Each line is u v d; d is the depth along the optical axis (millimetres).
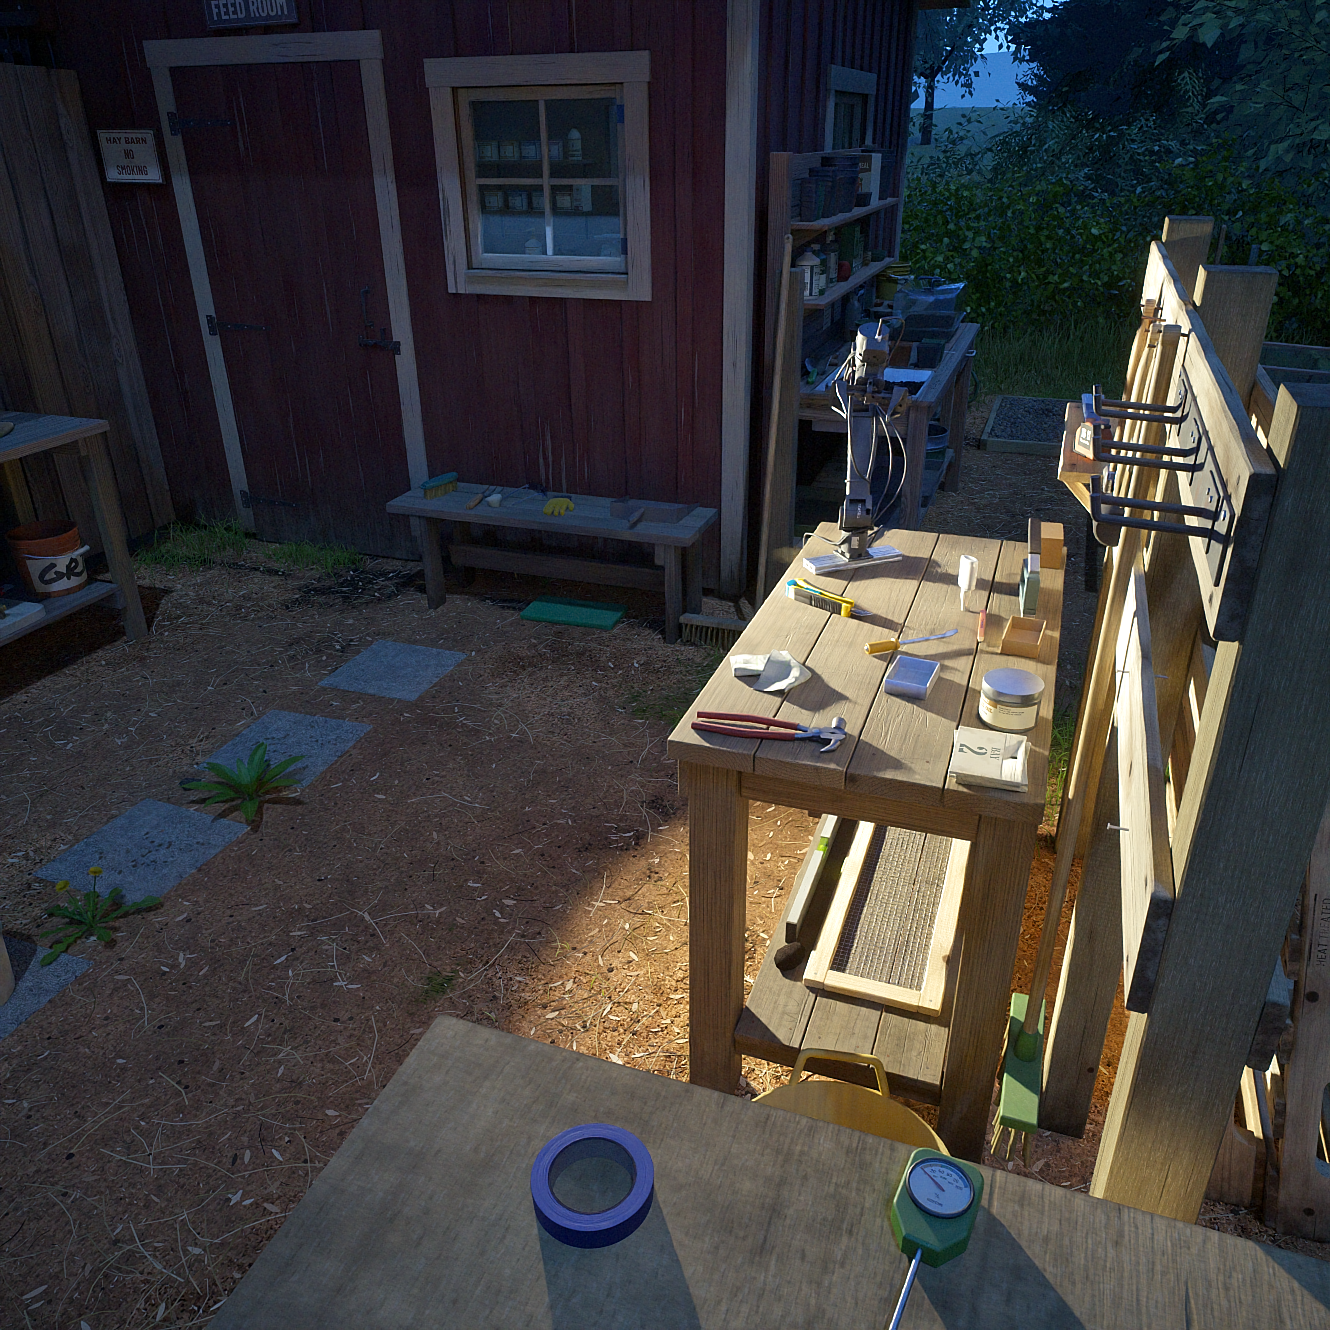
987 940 1815
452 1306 900
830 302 4163
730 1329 880
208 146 4466
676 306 4070
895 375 4540
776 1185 1000
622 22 3716
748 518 4510
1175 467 1063
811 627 2243
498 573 4860
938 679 2025
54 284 4569
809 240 4485
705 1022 2124
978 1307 894
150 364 5066
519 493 4450
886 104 6002
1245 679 838
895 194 6668
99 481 3988
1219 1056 988
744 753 1795
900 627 2238
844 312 5378
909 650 2139
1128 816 1202
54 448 3930
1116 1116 1095
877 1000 2173
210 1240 1942
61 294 4608
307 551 5057
